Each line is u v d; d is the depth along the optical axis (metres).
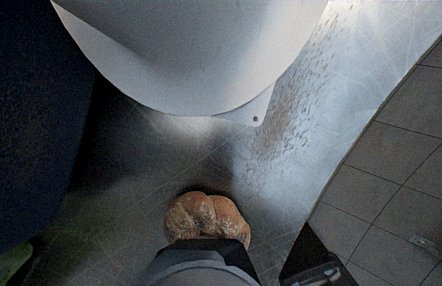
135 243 0.192
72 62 0.122
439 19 0.127
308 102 0.143
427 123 0.938
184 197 0.157
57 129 0.130
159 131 0.165
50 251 0.203
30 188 0.134
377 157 0.988
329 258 0.668
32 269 0.208
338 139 0.145
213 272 0.054
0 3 0.093
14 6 0.096
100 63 0.081
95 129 0.173
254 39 0.067
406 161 0.978
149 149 0.170
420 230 1.035
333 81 0.138
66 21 0.079
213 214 0.146
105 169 0.180
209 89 0.076
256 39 0.067
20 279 0.211
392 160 0.984
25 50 0.102
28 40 0.102
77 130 0.143
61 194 0.160
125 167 0.177
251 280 0.059
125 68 0.080
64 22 0.079
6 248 0.144
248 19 0.052
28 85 0.108
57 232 0.199
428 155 0.963
